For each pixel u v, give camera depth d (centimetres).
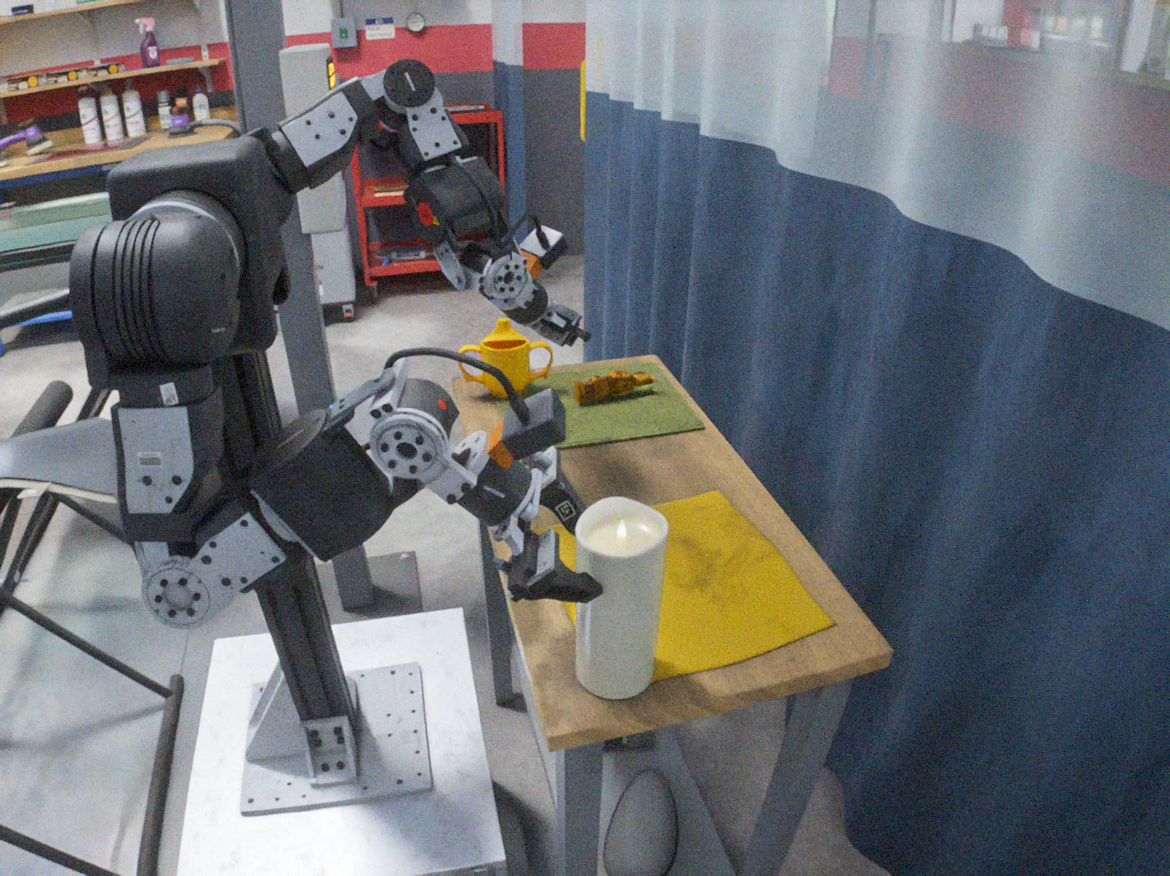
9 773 133.2
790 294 116.2
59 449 100.3
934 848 97.6
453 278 80.0
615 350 223.1
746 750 147.2
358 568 175.8
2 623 171.6
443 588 190.5
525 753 147.4
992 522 78.4
